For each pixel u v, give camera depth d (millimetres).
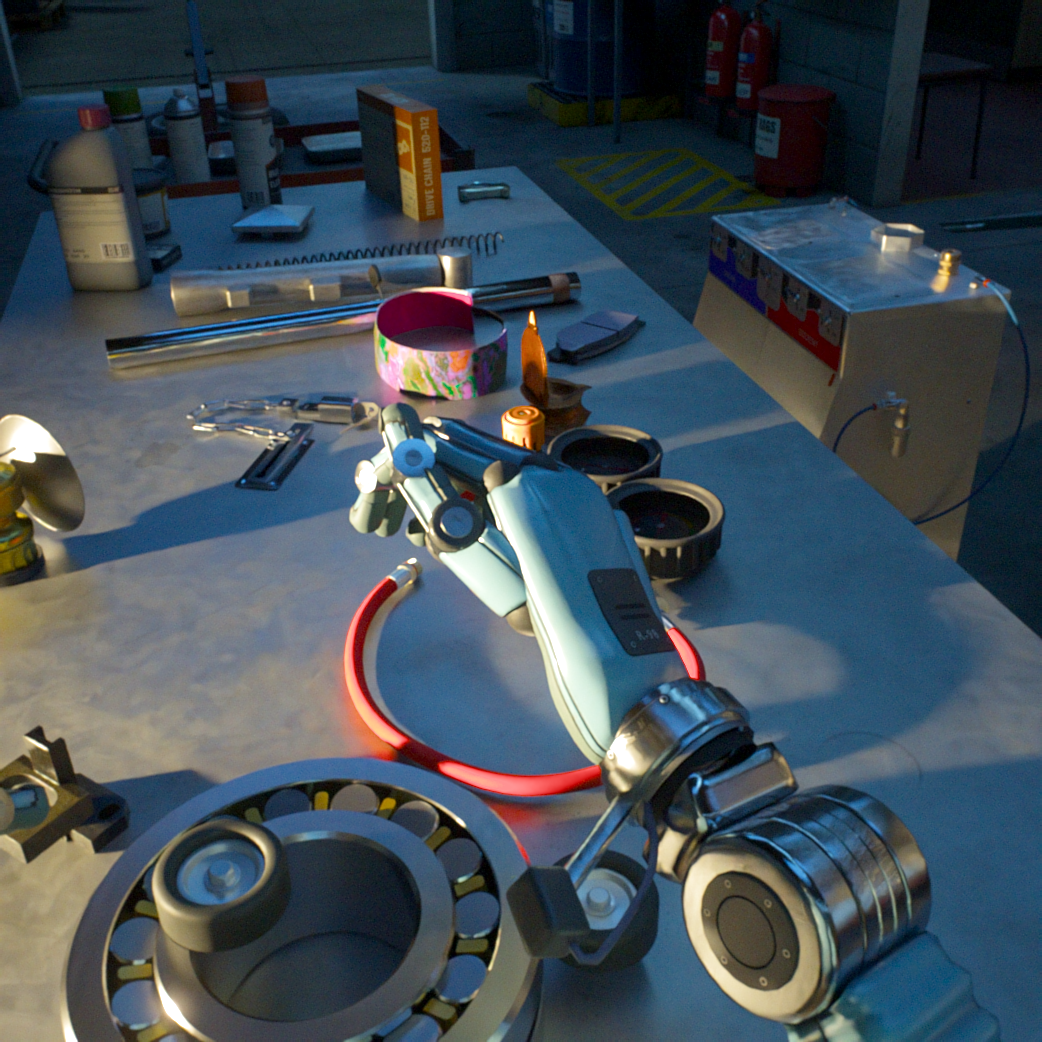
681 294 3875
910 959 384
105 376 1236
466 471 482
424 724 729
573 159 5576
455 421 530
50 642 818
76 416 1150
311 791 593
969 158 5345
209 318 1381
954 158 5354
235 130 1717
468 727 725
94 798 665
